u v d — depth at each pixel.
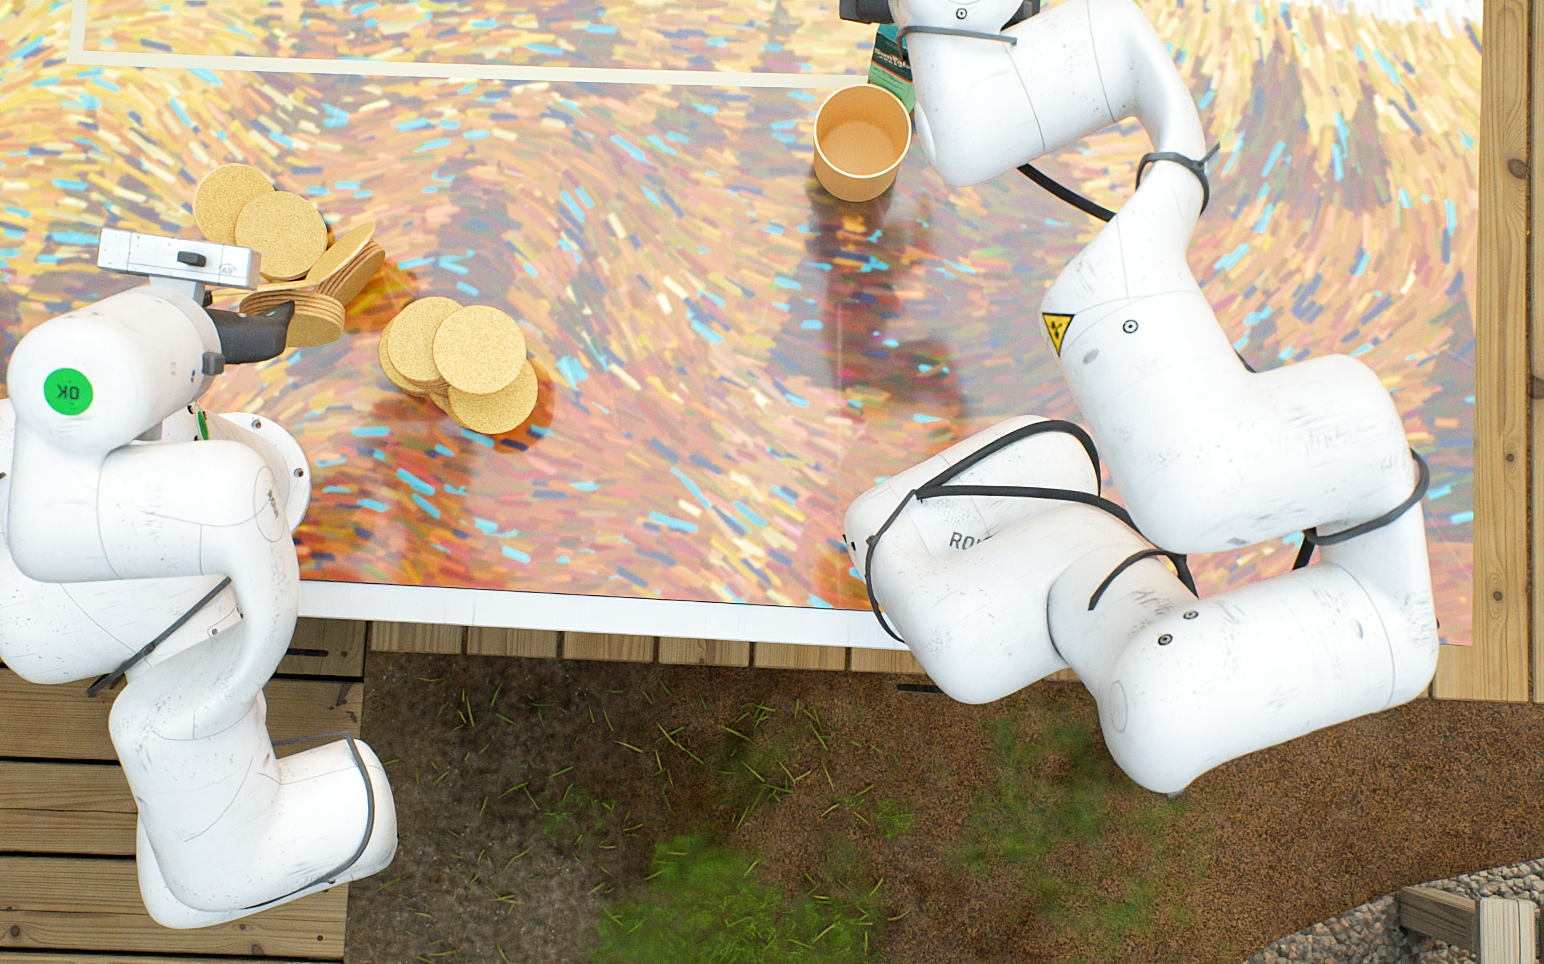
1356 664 0.898
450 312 1.389
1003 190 1.501
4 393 1.482
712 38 1.517
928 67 0.981
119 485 0.930
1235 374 0.883
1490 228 2.335
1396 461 0.874
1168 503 0.865
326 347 1.487
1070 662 1.053
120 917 2.242
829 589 1.463
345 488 1.473
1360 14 1.518
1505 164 2.345
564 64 1.514
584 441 1.477
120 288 1.492
